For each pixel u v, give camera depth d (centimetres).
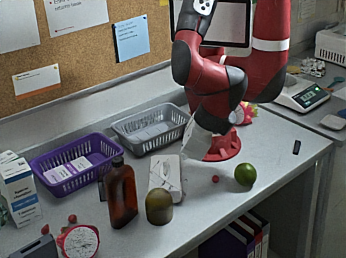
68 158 148.3
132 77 164.3
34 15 130.2
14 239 119.7
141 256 113.3
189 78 106.3
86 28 143.3
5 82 131.1
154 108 168.8
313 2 226.7
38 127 144.7
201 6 110.4
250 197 132.4
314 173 163.5
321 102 180.7
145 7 156.4
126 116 165.9
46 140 147.3
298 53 231.8
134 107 167.1
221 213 126.6
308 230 176.4
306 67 207.4
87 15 141.8
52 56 138.5
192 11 109.6
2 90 131.3
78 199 133.6
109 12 147.1
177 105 182.4
